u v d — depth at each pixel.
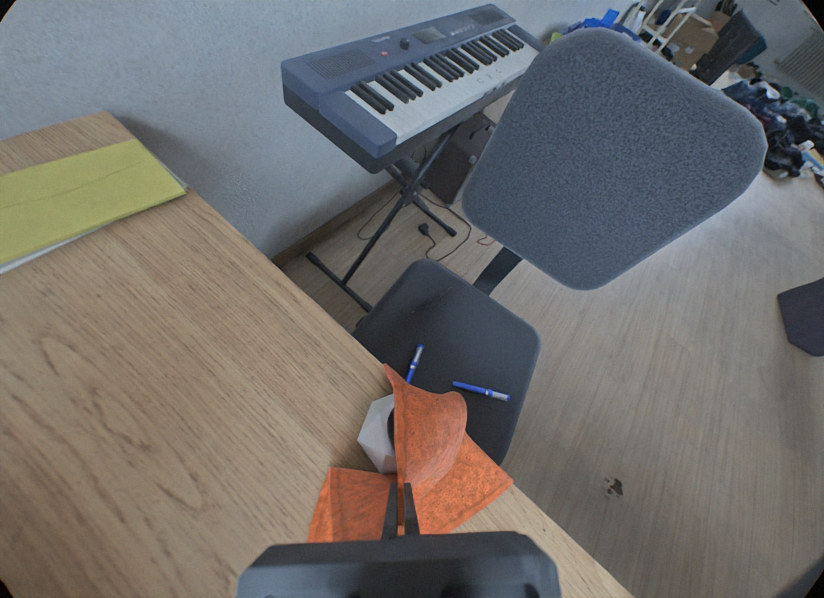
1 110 0.422
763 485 1.365
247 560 0.293
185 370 0.349
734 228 2.333
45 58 0.422
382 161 0.577
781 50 4.419
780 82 4.606
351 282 1.290
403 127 0.583
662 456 1.299
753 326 1.854
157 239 0.408
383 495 0.252
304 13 0.649
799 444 1.527
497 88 0.787
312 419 0.360
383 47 0.669
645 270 1.831
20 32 0.387
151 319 0.364
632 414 1.354
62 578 0.260
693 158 0.467
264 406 0.353
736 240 2.260
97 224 0.383
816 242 2.579
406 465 0.213
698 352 1.635
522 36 0.918
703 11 4.644
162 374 0.342
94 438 0.304
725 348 1.703
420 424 0.256
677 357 1.579
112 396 0.322
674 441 1.348
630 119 0.472
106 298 0.362
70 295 0.354
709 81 3.446
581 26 2.029
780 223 2.565
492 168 0.622
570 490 1.137
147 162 0.436
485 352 0.767
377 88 0.619
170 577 0.276
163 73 0.533
